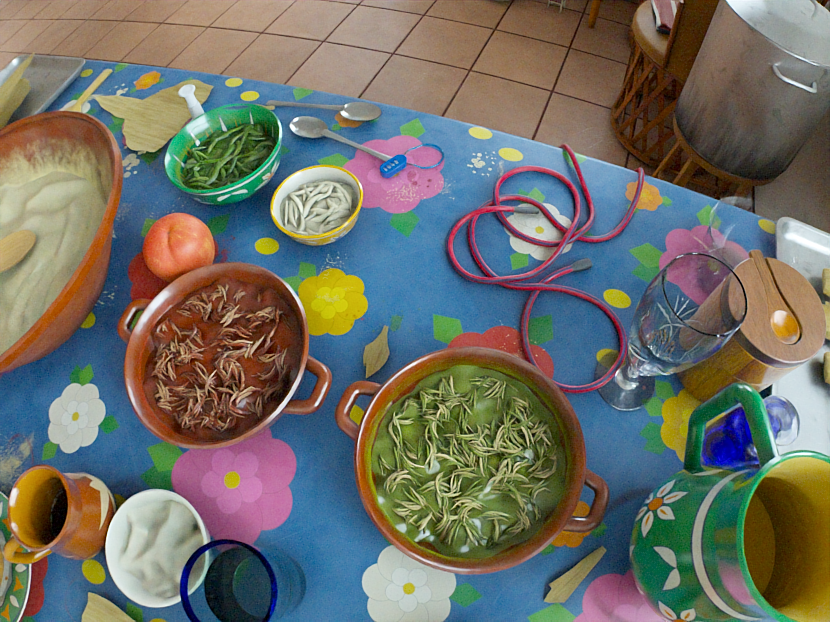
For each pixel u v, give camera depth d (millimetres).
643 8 1381
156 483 471
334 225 570
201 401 462
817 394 484
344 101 713
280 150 603
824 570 260
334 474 474
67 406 510
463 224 602
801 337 381
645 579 343
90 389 520
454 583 425
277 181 645
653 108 1773
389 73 1889
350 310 555
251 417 462
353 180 584
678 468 462
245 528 451
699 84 960
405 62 1920
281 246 597
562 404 437
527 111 1765
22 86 786
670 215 602
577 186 625
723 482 313
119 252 606
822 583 253
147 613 411
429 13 2095
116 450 487
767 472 263
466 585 424
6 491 463
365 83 1865
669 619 330
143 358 489
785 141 895
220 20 2175
